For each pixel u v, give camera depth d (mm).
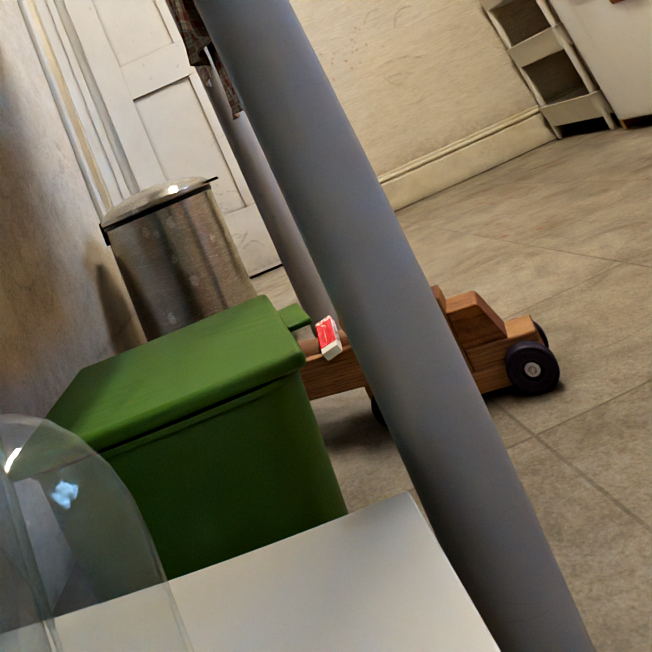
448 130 2257
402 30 2360
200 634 215
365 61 2354
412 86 2309
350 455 620
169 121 2270
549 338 679
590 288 761
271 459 350
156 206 1142
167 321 1106
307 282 980
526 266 966
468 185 2049
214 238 1156
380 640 178
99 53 2355
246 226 2136
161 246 1126
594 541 357
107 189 2286
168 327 1105
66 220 1174
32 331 797
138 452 355
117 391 432
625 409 479
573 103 1946
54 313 901
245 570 246
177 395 364
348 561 224
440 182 2205
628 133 1647
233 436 353
